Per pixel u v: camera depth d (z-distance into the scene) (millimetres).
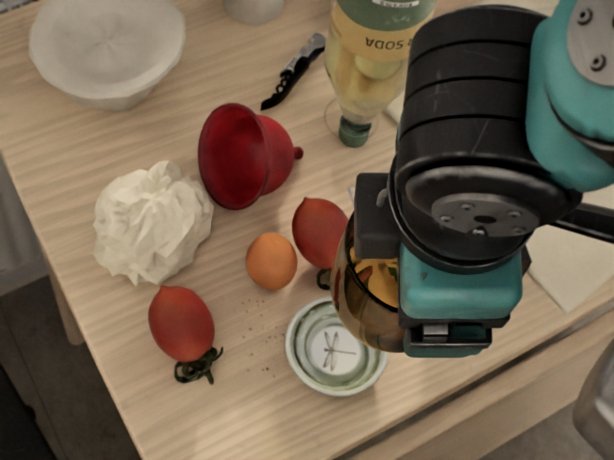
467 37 328
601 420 569
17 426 1121
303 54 1056
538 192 322
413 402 886
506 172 316
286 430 861
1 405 1131
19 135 983
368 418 874
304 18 1097
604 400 566
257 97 1036
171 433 849
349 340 899
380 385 891
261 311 915
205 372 863
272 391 878
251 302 918
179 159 988
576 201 339
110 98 938
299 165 999
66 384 1627
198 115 1017
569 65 284
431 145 324
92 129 996
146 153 988
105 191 892
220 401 868
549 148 308
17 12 1062
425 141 327
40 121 994
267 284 897
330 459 866
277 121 1023
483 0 1114
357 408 878
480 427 997
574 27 284
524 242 415
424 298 423
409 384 894
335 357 890
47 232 933
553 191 323
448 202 332
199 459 840
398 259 471
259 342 900
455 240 372
